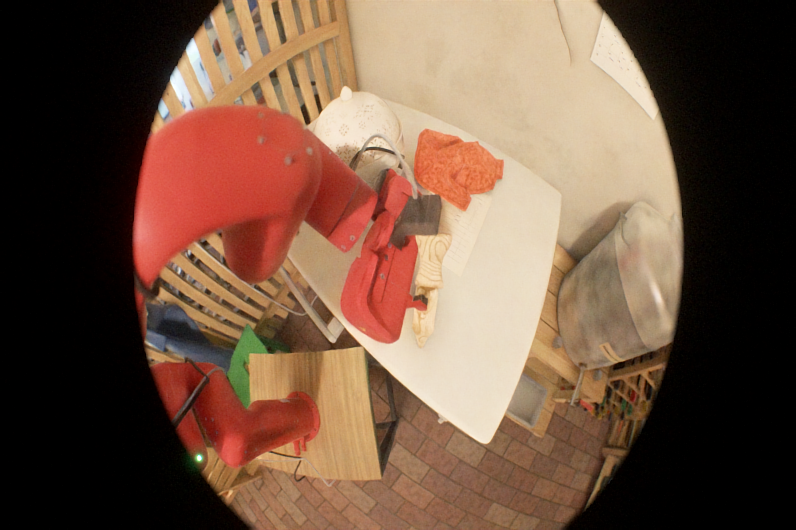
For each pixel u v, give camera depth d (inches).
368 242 9.81
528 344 12.37
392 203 10.28
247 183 2.75
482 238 16.29
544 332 21.09
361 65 29.42
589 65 9.77
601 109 11.52
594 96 11.41
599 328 13.62
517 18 11.93
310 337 44.89
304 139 4.09
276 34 15.87
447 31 17.96
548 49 12.08
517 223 16.89
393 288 9.17
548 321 21.64
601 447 24.15
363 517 25.34
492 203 17.90
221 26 8.50
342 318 13.82
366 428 15.69
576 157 17.32
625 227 11.24
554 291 23.32
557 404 34.33
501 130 23.29
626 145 10.91
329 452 14.30
